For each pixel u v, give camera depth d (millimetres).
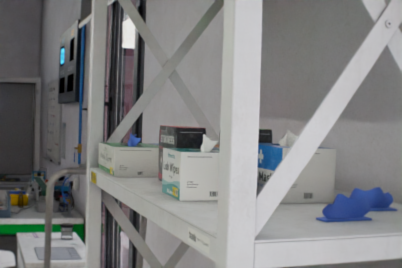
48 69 7211
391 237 799
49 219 2107
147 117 2861
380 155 1191
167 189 1141
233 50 722
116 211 1695
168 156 1139
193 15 2276
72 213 4630
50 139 6671
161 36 2672
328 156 1085
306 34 1479
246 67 726
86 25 4621
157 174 1452
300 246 758
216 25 2051
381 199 1007
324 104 764
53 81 6475
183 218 887
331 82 1369
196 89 2226
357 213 905
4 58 8143
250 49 727
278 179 748
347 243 778
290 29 1557
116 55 3509
